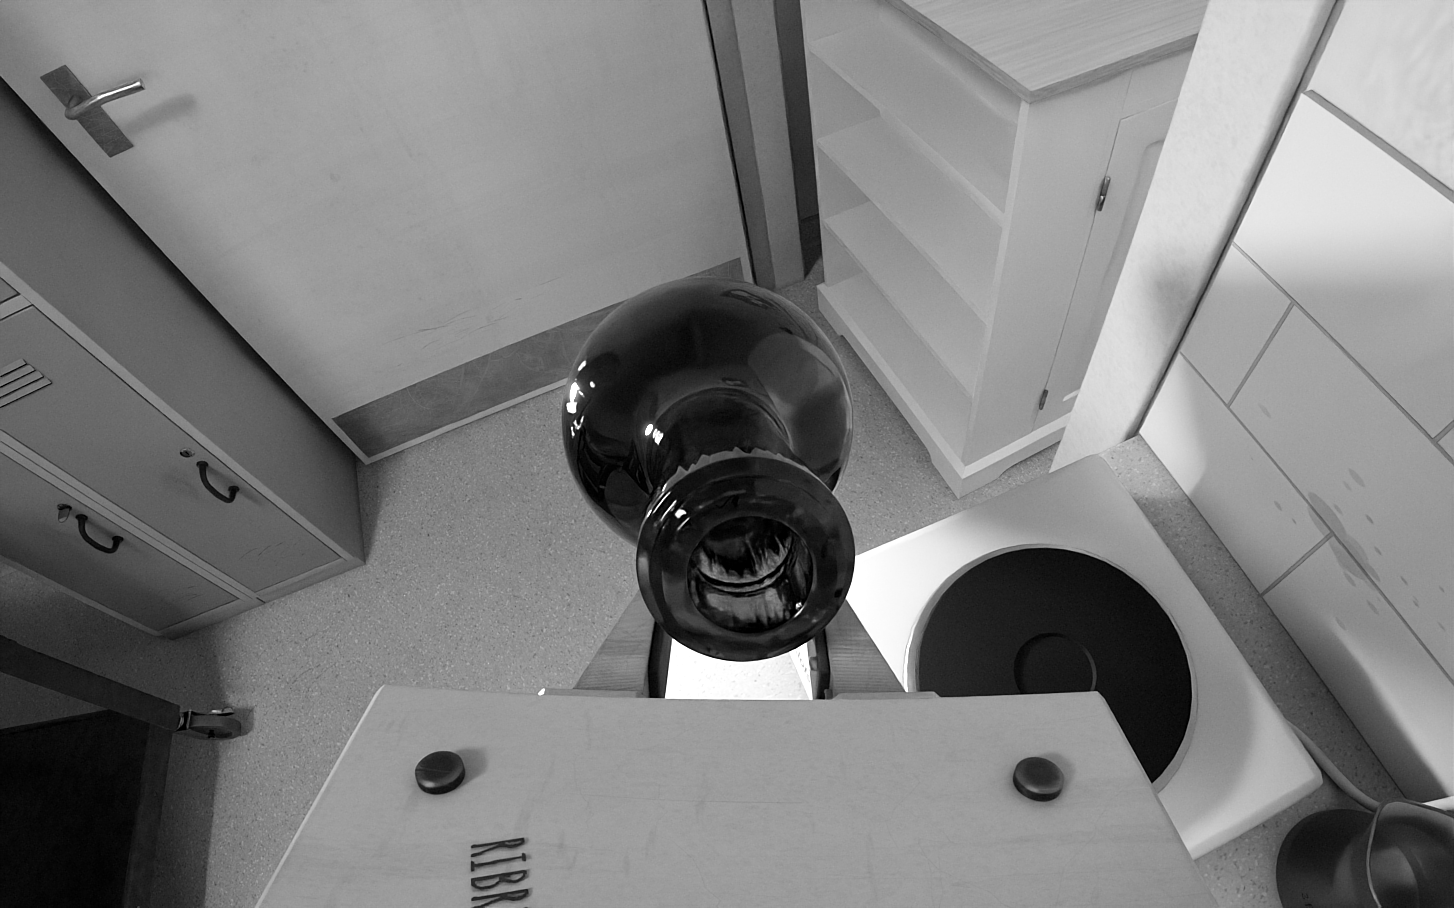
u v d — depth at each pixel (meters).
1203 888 0.073
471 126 1.261
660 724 0.099
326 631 1.600
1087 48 0.804
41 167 0.990
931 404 1.564
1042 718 0.098
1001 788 0.088
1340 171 0.315
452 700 0.103
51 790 1.276
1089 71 0.783
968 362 1.354
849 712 0.101
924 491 1.566
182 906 1.312
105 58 0.953
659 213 1.554
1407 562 0.354
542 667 1.488
